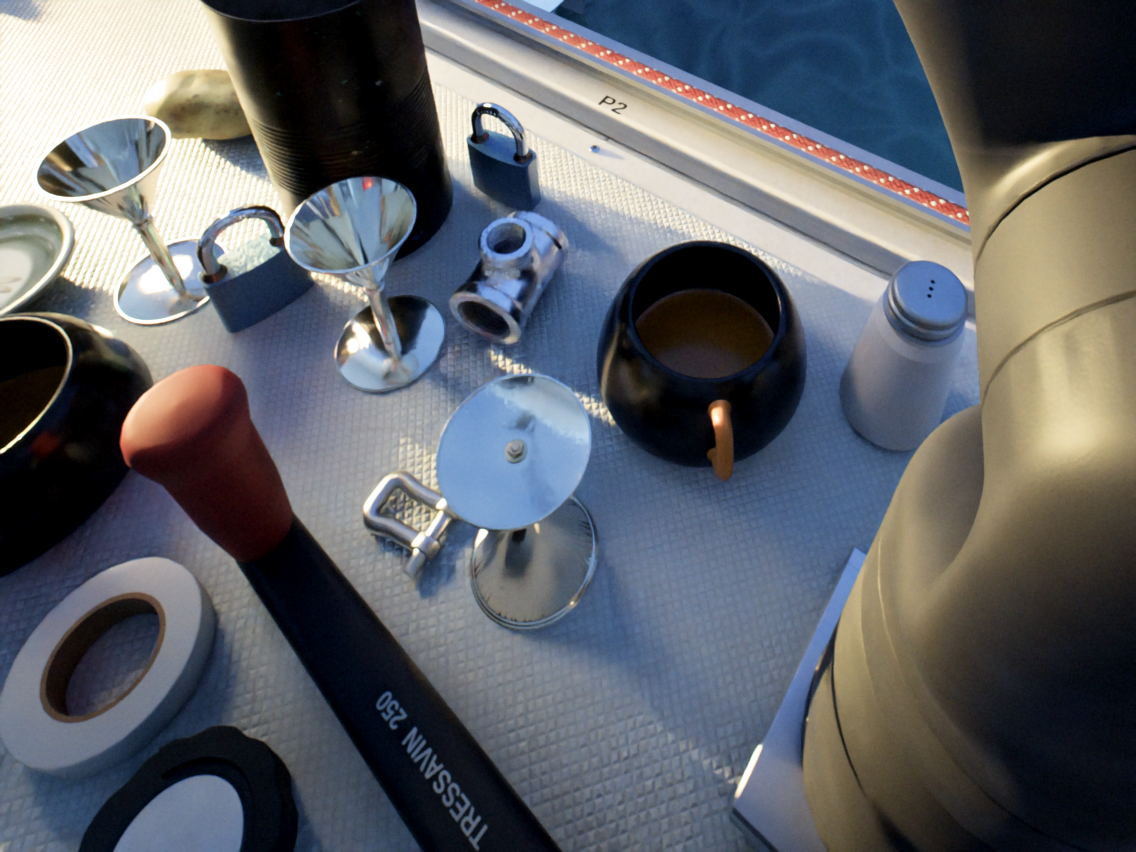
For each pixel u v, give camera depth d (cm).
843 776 26.1
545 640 35.6
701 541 39.0
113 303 47.1
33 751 30.6
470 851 27.8
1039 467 12.3
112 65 63.0
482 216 53.7
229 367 44.4
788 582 37.9
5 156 55.2
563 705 33.9
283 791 30.2
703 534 39.3
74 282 48.0
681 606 36.9
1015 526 12.7
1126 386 11.7
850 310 49.8
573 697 34.1
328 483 40.1
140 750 32.0
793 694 33.3
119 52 64.3
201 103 54.4
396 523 38.0
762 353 45.9
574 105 66.2
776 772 31.4
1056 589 12.3
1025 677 14.4
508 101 62.8
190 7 69.4
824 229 58.0
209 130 54.7
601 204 55.2
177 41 65.7
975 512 19.7
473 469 31.2
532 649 35.3
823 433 43.6
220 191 54.0
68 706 33.1
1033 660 13.8
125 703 31.8
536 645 35.4
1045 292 14.0
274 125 41.9
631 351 40.3
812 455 42.6
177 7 69.2
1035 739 15.6
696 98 59.7
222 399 31.0
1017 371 13.8
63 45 64.5
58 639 33.2
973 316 55.0
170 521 38.4
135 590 34.6
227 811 29.4
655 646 35.6
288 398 43.3
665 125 63.7
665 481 41.1
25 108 58.9
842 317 49.3
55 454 35.7
